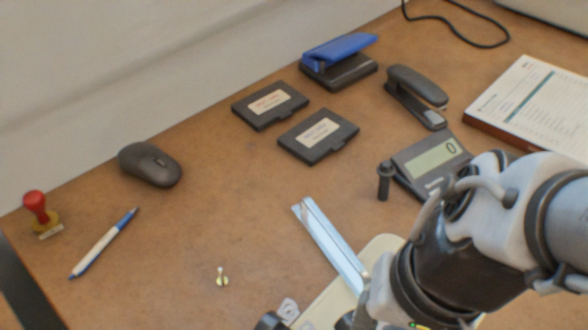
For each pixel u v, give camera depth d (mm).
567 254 243
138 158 866
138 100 910
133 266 772
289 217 824
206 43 943
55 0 737
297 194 855
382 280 413
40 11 732
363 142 932
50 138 839
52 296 742
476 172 325
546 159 271
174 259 778
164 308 724
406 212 823
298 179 877
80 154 890
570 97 955
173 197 859
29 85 774
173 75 931
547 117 921
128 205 851
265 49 1043
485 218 302
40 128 819
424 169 854
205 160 914
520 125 909
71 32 775
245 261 771
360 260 764
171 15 868
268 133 955
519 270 325
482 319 699
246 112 973
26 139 813
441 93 922
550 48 1104
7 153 805
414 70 983
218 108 1007
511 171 295
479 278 343
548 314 700
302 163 902
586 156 855
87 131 876
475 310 370
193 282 750
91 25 789
